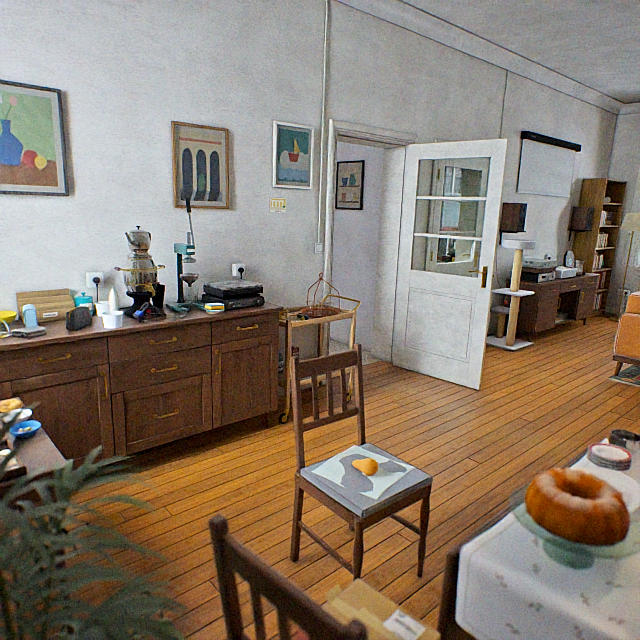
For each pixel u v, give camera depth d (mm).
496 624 1103
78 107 2661
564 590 1041
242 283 3196
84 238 2806
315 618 786
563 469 1185
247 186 3444
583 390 4394
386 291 4890
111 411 2628
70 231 2751
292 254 3823
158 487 2688
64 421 2482
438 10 4091
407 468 2044
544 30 4455
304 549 2248
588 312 6821
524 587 1048
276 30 3362
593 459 1536
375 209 5021
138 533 2314
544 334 6355
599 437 3481
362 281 5280
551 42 4763
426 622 1875
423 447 3244
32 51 2478
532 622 1038
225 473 2850
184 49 2976
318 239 3960
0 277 2572
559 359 5297
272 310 3187
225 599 1011
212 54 3097
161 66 2906
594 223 7000
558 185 6548
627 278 7598
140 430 2765
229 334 3028
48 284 2728
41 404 2395
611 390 4420
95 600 1922
